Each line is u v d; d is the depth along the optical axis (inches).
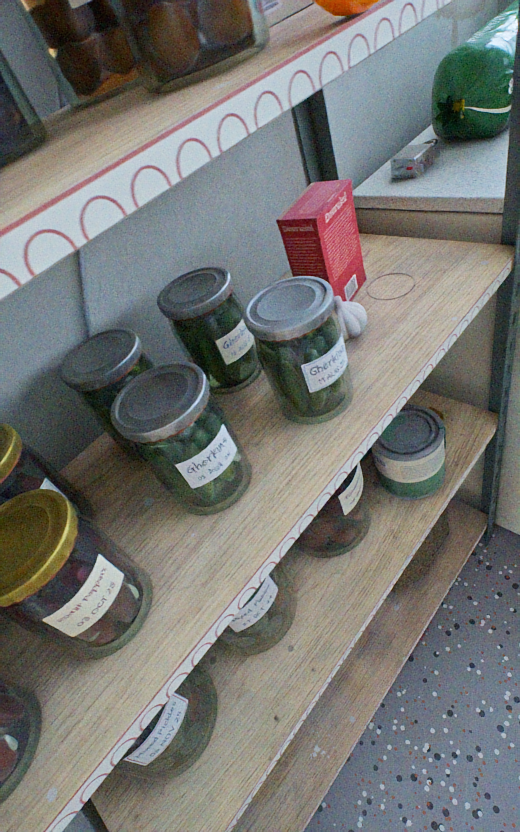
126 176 7.68
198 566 15.84
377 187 28.03
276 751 22.37
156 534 17.35
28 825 12.03
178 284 20.06
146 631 14.77
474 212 24.32
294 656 25.09
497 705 35.51
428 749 34.97
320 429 18.47
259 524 16.25
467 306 20.89
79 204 7.30
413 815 32.73
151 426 13.76
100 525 18.54
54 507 12.70
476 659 37.98
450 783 33.29
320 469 17.09
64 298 19.53
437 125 28.61
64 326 19.93
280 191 26.19
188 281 19.99
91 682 14.17
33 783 12.69
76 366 17.83
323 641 25.16
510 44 25.18
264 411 20.21
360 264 23.97
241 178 23.96
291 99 9.59
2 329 18.20
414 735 35.81
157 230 21.54
